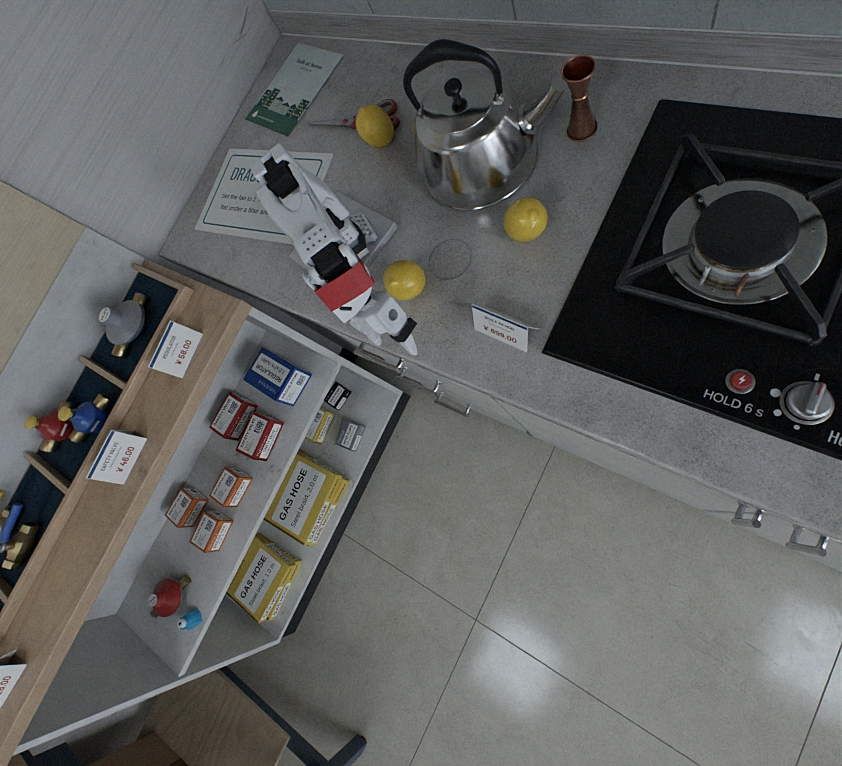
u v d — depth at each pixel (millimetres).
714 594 1215
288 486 1502
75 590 799
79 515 841
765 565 1194
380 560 1541
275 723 1311
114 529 805
